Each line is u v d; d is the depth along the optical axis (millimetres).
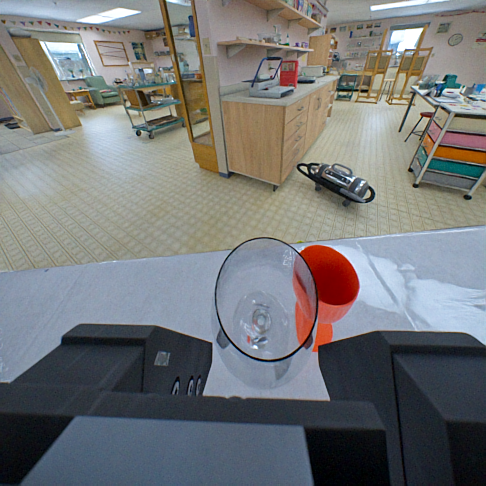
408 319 337
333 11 4995
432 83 2455
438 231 504
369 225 1441
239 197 1781
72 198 1837
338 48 7151
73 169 2357
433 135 1684
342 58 7226
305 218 1523
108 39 6136
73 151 2860
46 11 4231
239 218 1542
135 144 3046
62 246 1347
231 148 1868
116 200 1791
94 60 5950
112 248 1321
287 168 1810
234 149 1853
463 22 5384
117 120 4415
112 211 1657
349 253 454
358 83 7319
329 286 303
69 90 5608
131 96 2999
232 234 1401
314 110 2253
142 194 1863
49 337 328
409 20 5901
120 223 1528
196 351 88
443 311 346
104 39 6047
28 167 2437
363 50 6799
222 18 1475
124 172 2257
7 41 3026
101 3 3806
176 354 68
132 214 1617
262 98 1502
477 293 371
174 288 394
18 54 3148
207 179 2072
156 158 2570
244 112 1593
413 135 3068
